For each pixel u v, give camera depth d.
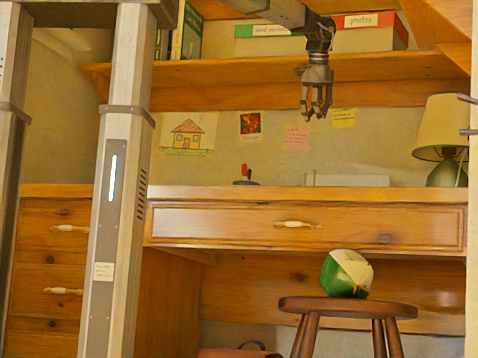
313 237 2.263
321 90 2.596
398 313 2.010
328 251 2.264
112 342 1.583
